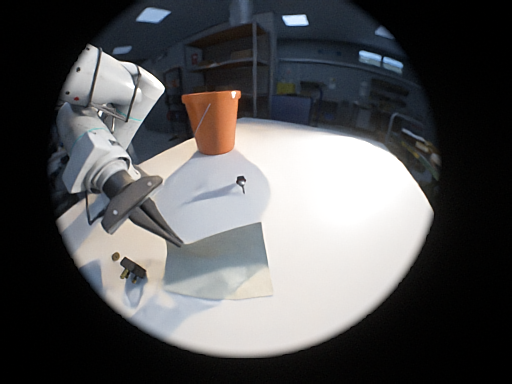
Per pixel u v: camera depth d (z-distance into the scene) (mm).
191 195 393
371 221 269
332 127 3787
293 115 1444
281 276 199
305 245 250
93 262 160
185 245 193
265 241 267
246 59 1231
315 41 3256
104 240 221
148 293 151
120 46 2306
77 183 113
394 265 148
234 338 105
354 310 109
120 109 203
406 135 671
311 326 110
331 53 3217
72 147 119
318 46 3305
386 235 220
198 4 1589
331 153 624
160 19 1788
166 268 203
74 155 109
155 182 211
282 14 2077
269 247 254
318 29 2510
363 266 178
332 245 239
